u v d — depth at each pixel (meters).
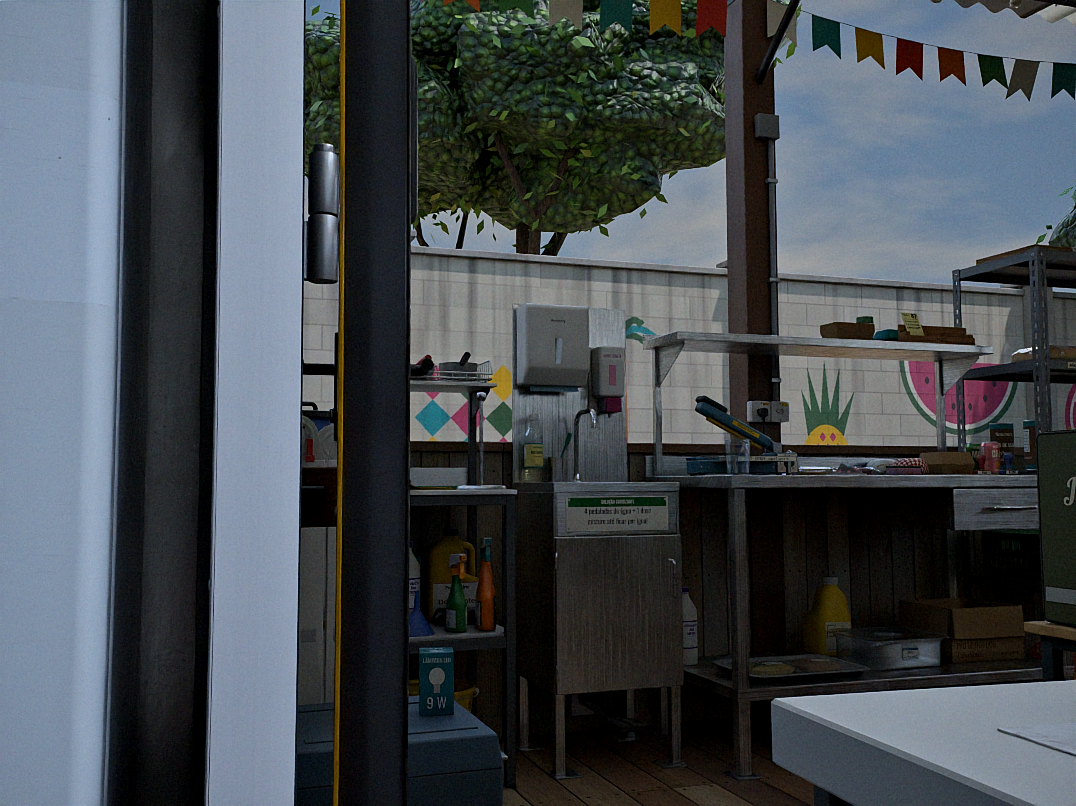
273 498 0.604
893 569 3.953
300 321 0.617
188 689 1.216
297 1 0.630
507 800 2.770
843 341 3.567
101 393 0.595
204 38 1.275
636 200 9.913
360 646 0.666
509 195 10.361
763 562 3.753
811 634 3.609
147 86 1.047
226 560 0.593
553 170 9.920
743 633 3.009
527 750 3.277
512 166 9.885
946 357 3.880
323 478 1.514
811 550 3.837
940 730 0.320
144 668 1.202
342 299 0.668
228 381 0.600
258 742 0.592
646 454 3.639
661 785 2.901
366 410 0.678
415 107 1.335
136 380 0.892
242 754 0.589
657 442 3.553
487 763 1.744
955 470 3.652
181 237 1.249
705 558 3.689
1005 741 0.307
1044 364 3.656
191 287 1.249
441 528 3.372
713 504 3.715
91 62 0.603
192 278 1.250
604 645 3.035
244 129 0.614
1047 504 2.239
